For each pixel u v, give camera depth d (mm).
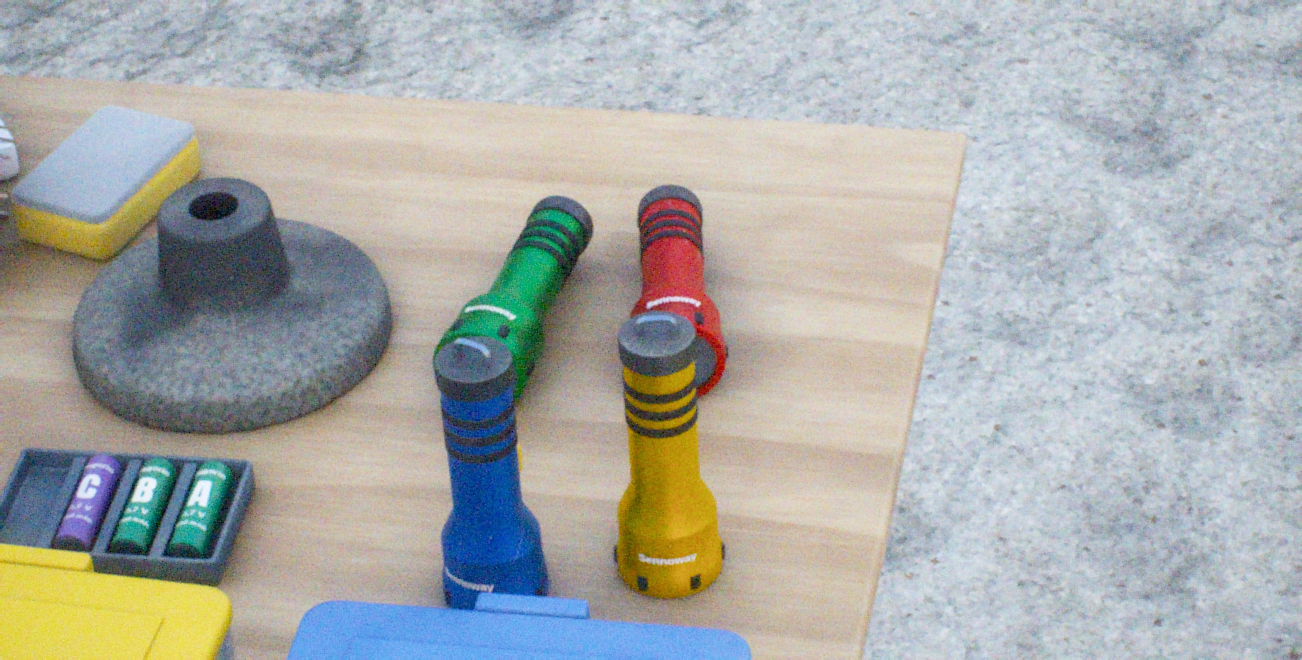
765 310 1735
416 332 1735
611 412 1670
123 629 1408
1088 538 2707
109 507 1621
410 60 3389
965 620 2632
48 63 3427
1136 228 3071
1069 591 2653
